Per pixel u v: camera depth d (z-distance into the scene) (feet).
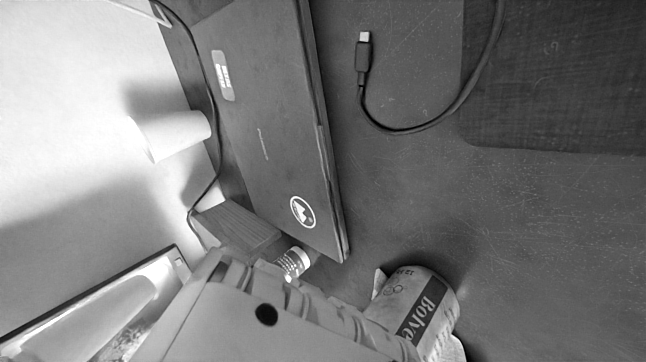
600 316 0.504
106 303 0.231
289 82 0.746
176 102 1.639
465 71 0.473
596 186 0.423
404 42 0.536
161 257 1.256
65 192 1.358
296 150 0.876
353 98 0.693
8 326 1.324
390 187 0.741
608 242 0.444
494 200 0.549
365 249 0.966
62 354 0.197
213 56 0.991
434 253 0.734
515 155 0.485
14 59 1.128
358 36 0.603
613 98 0.361
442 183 0.618
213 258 0.216
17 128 1.183
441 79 0.517
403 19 0.518
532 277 0.565
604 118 0.376
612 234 0.436
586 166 0.421
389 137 0.667
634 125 0.359
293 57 0.689
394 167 0.699
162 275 1.283
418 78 0.548
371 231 0.893
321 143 0.773
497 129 0.478
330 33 0.654
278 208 1.195
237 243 1.412
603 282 0.476
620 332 0.492
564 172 0.444
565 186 0.452
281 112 0.840
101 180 1.457
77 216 1.418
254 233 1.475
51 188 1.315
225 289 0.183
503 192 0.529
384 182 0.749
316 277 1.413
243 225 1.563
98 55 1.321
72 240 1.428
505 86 0.442
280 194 1.115
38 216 1.305
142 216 1.657
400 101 0.601
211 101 1.323
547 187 0.472
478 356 0.794
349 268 1.114
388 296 0.690
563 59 0.379
